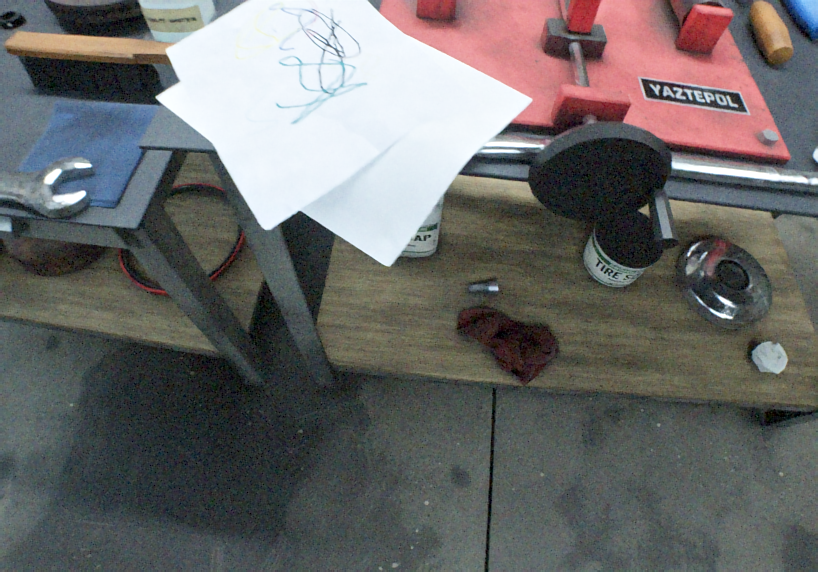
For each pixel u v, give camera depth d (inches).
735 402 38.71
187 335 40.26
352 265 45.01
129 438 43.47
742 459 42.53
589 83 17.08
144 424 44.25
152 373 47.03
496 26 18.89
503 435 44.30
